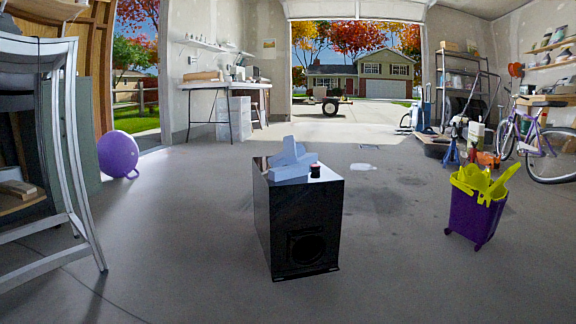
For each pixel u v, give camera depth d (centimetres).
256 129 443.7
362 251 99.8
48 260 55.9
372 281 80.8
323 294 76.7
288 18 501.0
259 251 102.7
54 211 98.2
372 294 74.1
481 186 86.5
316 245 104.6
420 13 424.8
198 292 76.9
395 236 108.7
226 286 81.0
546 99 232.2
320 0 448.0
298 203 82.6
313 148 293.2
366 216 130.3
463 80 449.6
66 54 61.2
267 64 539.8
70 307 53.5
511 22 323.7
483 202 80.3
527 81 301.3
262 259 97.2
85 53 180.7
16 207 75.7
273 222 81.9
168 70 299.8
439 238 101.3
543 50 265.0
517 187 137.3
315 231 85.9
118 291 69.5
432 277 76.3
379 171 205.0
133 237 107.2
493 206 74.9
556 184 135.2
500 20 352.9
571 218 92.9
